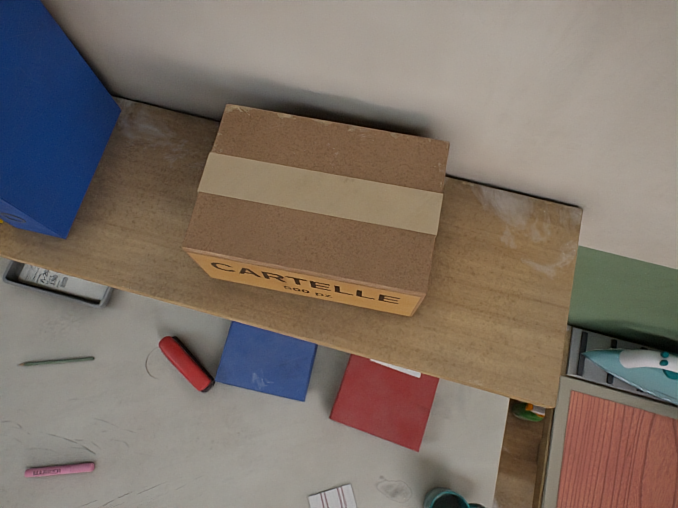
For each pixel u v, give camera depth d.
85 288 1.168
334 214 0.531
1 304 1.167
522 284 0.629
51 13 0.585
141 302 1.165
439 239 0.649
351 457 1.057
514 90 0.494
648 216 0.645
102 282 0.637
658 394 1.088
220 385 1.105
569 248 0.643
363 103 0.581
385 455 1.058
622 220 0.671
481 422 1.076
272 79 0.586
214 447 1.066
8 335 1.144
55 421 1.086
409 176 0.544
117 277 0.637
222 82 0.621
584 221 0.701
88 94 0.635
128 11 0.543
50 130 0.583
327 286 0.550
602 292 0.934
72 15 0.578
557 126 0.527
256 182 0.543
